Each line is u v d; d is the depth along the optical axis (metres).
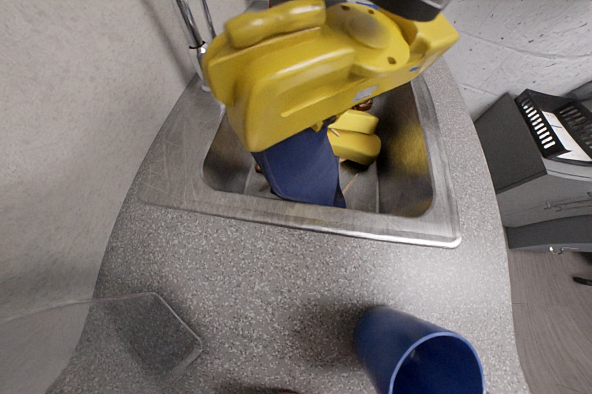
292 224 0.223
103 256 0.206
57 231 0.145
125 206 0.235
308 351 0.174
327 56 0.077
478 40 0.485
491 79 0.597
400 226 0.223
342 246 0.217
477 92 0.674
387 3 0.058
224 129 0.308
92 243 0.191
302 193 0.269
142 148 0.262
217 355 0.171
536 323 0.857
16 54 0.109
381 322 0.148
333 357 0.172
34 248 0.127
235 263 0.209
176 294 0.194
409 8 0.057
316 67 0.078
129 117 0.227
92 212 0.190
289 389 0.159
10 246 0.115
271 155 0.211
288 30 0.064
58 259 0.146
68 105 0.140
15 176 0.113
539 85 0.545
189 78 0.337
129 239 0.217
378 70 0.090
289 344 0.177
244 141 0.113
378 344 0.126
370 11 0.099
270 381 0.162
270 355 0.172
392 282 0.201
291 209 0.232
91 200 0.188
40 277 0.131
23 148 0.115
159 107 0.280
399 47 0.095
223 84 0.074
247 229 0.224
